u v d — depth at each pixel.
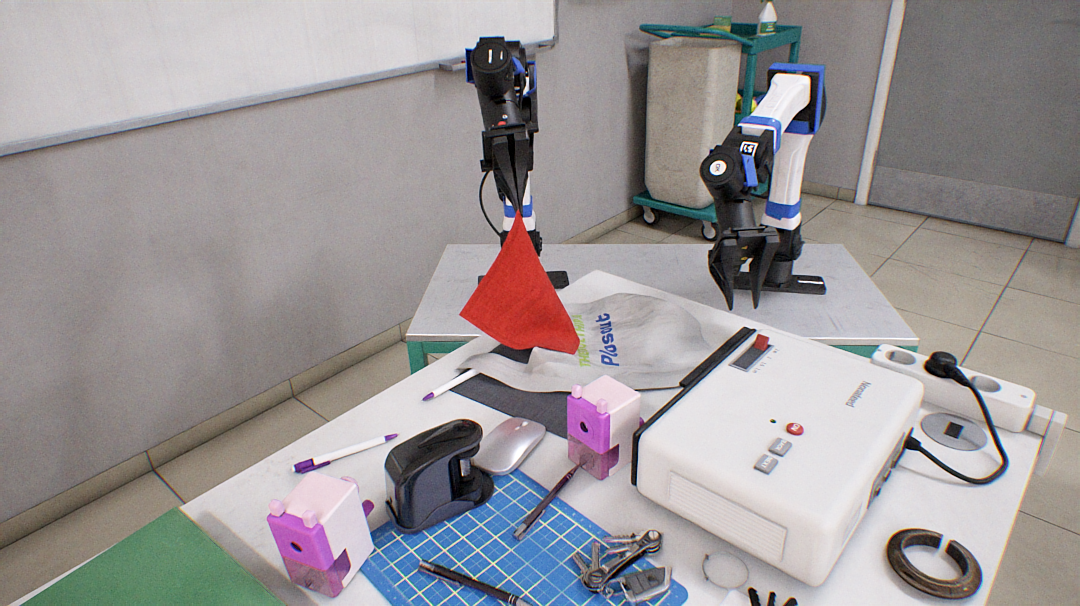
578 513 0.780
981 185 3.283
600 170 3.262
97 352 1.787
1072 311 2.613
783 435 0.744
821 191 3.803
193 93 1.769
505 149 0.955
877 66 3.394
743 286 1.456
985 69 3.105
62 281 1.678
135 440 1.930
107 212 1.711
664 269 1.560
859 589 0.681
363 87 2.162
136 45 1.640
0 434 1.670
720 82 2.962
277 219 2.068
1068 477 1.838
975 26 3.071
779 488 0.673
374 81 2.186
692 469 0.716
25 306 1.634
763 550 0.686
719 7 3.663
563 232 3.180
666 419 0.775
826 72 3.564
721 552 0.723
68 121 1.580
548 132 2.898
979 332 2.505
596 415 0.787
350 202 2.248
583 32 2.885
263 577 0.718
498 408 0.961
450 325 1.366
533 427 0.897
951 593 0.661
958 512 0.766
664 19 3.307
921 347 2.426
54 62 1.528
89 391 1.799
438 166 2.490
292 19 1.911
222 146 1.881
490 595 0.681
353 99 2.147
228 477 1.948
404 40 2.208
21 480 1.735
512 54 1.034
